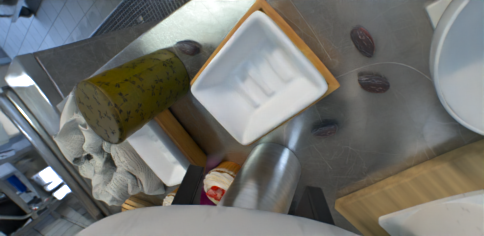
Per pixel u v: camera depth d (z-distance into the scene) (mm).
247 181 227
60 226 1522
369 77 186
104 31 1651
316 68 176
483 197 179
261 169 240
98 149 410
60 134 382
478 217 175
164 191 478
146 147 354
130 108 209
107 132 218
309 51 172
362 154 234
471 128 103
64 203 911
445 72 119
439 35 92
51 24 1941
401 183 213
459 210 185
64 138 388
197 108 309
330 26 188
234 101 242
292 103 194
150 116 242
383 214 242
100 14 1576
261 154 263
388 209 235
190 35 255
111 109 193
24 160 839
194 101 305
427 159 204
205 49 256
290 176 247
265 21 163
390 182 223
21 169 960
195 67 275
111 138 220
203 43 253
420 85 177
